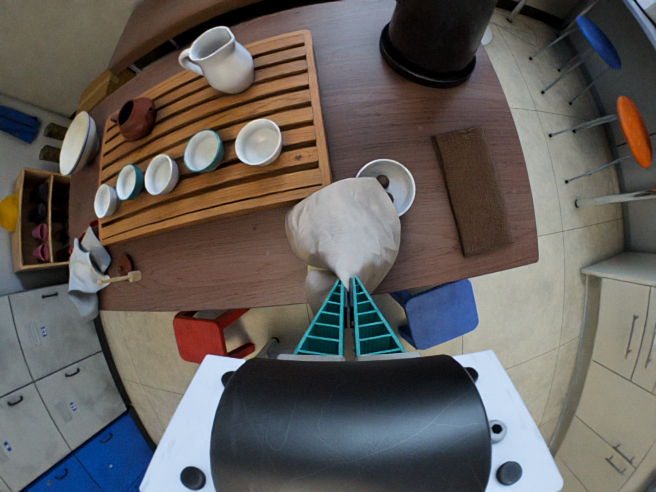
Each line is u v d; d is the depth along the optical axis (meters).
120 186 0.287
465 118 0.338
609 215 0.804
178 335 0.700
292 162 0.301
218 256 0.363
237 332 0.905
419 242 0.348
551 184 0.825
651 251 0.582
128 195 0.299
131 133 0.273
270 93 0.301
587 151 0.802
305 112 0.298
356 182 0.303
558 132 0.749
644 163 0.367
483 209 0.332
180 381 0.933
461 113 0.338
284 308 0.892
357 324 0.108
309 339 0.100
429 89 0.339
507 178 0.338
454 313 0.656
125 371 0.960
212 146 0.299
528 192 0.337
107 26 0.446
